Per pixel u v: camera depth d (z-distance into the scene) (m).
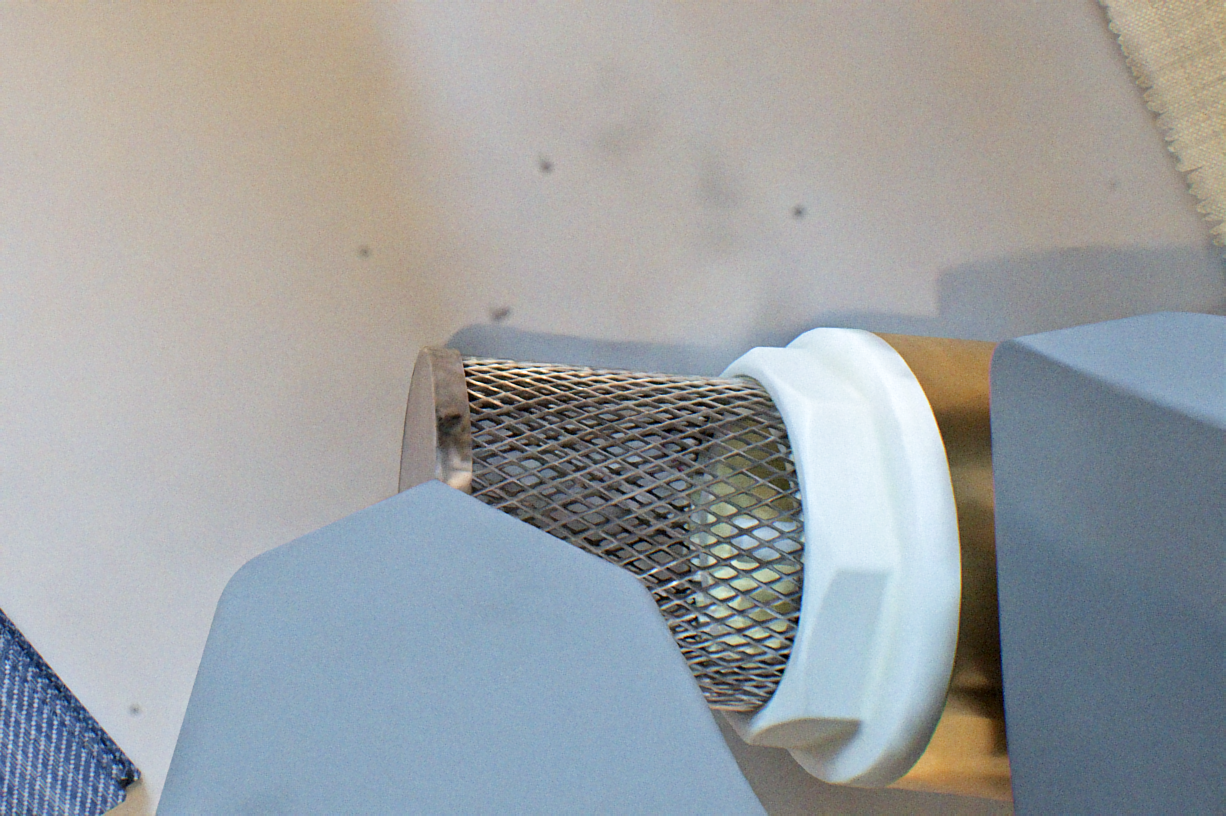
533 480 0.145
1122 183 0.134
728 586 0.106
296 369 0.143
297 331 0.142
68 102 0.137
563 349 0.141
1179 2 0.128
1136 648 0.076
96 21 0.134
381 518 0.079
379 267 0.140
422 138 0.136
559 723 0.050
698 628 0.107
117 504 0.148
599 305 0.140
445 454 0.109
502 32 0.133
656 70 0.133
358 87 0.135
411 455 0.128
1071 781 0.088
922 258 0.137
